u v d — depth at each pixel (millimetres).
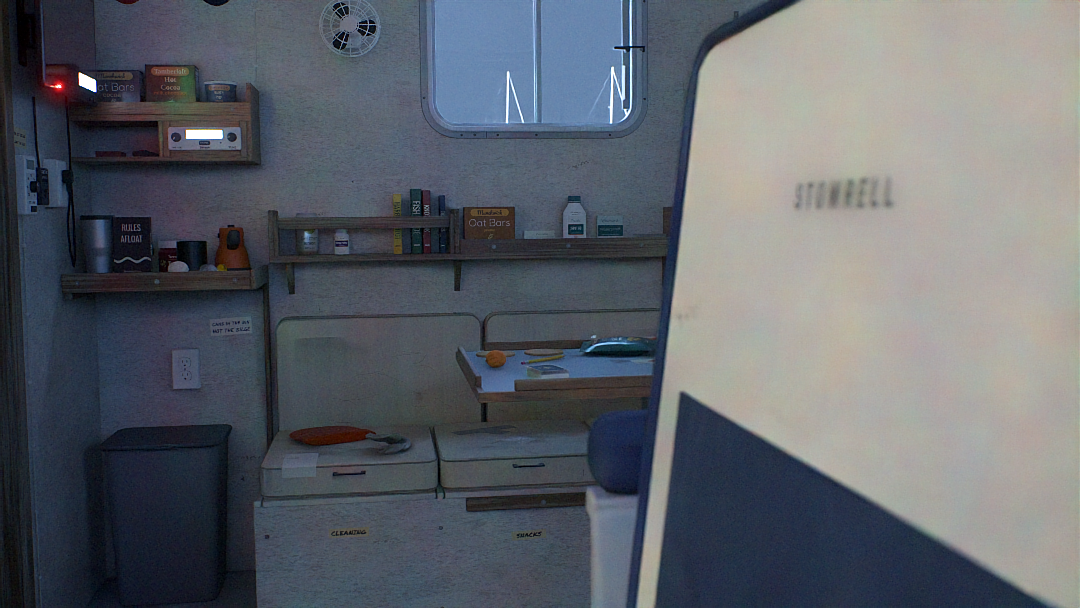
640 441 584
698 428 468
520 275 3275
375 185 3193
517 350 2678
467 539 2718
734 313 443
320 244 3183
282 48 3127
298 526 2655
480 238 3163
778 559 367
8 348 2389
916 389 291
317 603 2675
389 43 3170
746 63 460
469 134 3219
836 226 353
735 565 407
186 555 2928
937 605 266
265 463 2671
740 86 465
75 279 2764
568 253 3139
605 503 591
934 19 302
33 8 2597
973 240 271
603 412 3248
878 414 311
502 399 2049
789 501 363
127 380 3131
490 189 3243
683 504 479
